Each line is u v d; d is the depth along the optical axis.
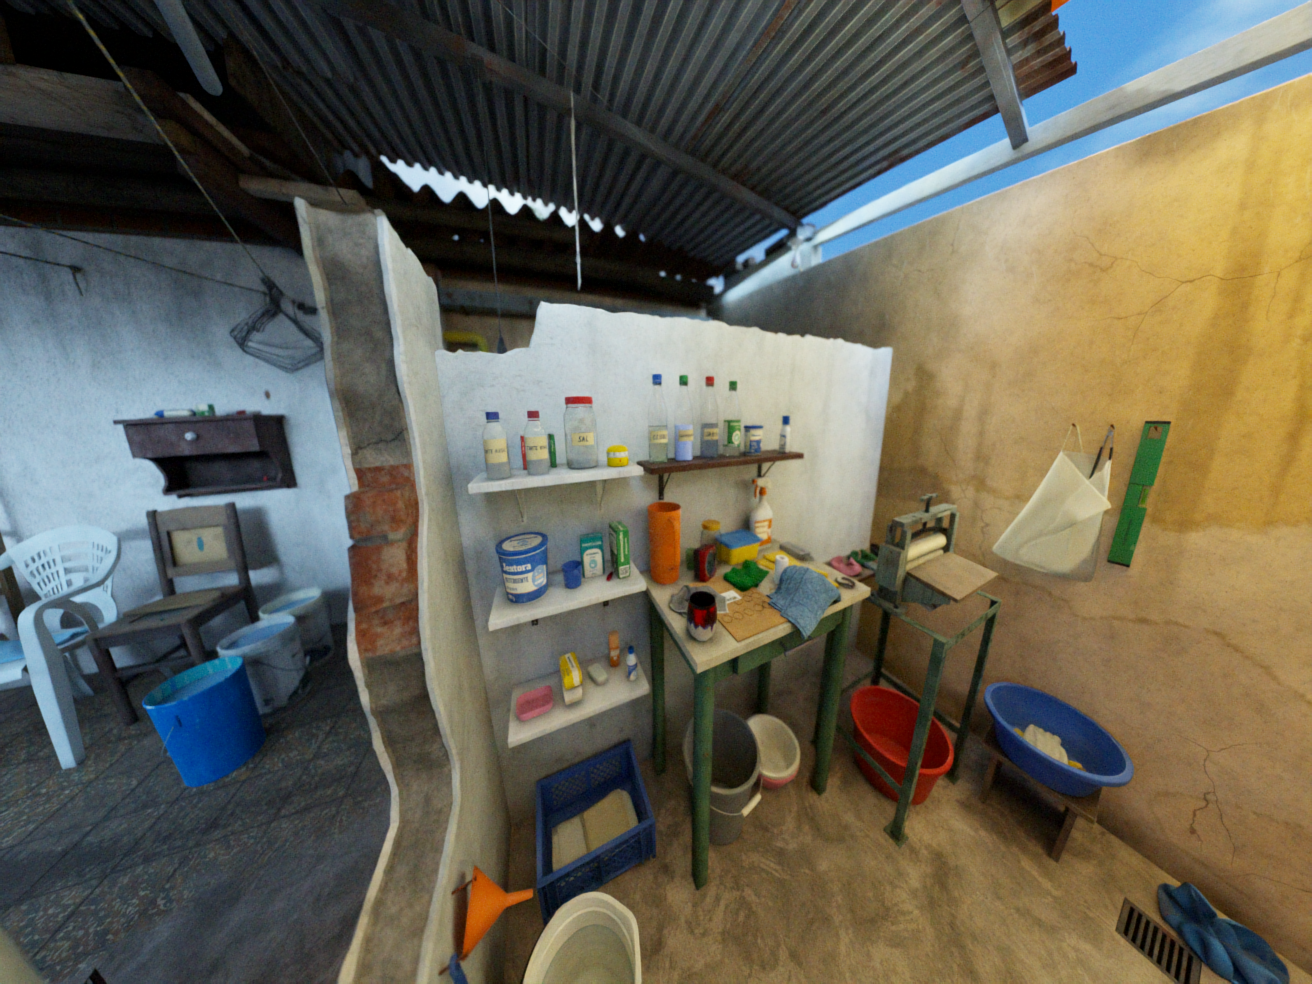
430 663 0.590
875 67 0.993
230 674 1.217
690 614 0.767
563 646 1.068
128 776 1.155
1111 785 0.809
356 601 0.527
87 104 0.966
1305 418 0.630
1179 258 0.779
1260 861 0.704
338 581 2.186
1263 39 0.621
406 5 0.941
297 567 2.065
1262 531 0.695
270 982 0.726
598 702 0.948
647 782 1.246
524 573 0.805
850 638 1.890
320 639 1.823
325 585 2.155
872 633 1.815
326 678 1.729
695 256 2.769
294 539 2.034
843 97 1.112
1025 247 1.079
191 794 1.121
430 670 0.589
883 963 0.777
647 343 1.009
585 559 0.952
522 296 2.308
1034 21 0.770
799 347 1.294
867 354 1.494
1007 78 0.859
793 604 0.874
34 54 1.053
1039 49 0.841
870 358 1.509
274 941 0.794
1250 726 0.721
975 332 1.248
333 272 0.522
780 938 0.836
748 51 1.001
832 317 1.885
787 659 1.640
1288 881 0.665
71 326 1.431
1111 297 0.905
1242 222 0.682
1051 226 1.011
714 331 1.107
